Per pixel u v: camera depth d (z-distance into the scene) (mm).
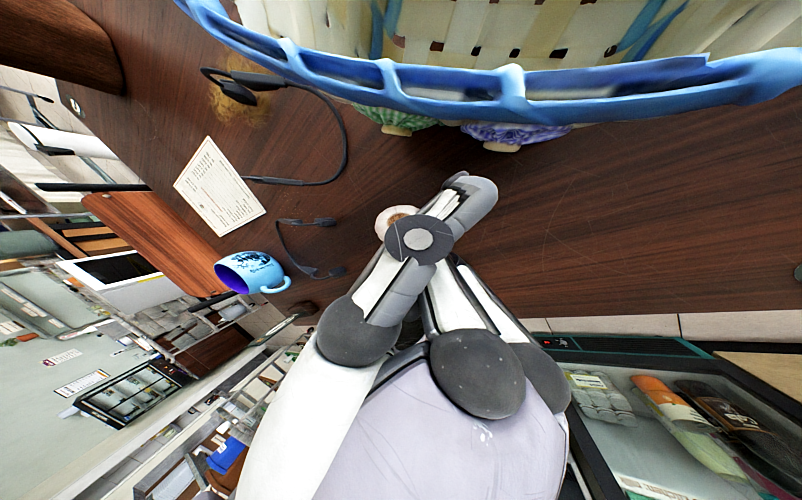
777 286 106
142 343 1447
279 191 215
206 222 318
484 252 161
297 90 148
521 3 86
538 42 91
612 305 145
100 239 1693
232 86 144
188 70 175
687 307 127
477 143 123
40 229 1270
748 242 101
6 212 1250
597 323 863
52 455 1978
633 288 134
